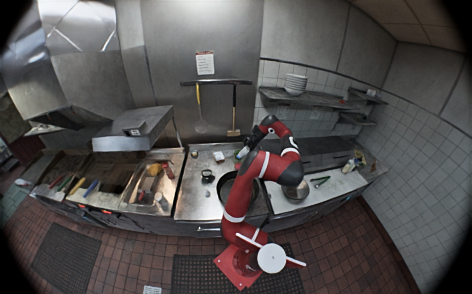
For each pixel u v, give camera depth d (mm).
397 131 984
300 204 814
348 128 1550
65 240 686
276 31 789
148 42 713
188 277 879
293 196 873
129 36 645
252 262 313
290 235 1302
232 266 576
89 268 597
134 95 946
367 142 1494
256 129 776
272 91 1044
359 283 613
